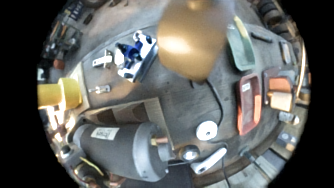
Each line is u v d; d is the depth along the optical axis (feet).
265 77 0.597
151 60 0.581
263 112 0.664
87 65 0.600
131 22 3.420
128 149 0.221
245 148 0.656
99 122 0.402
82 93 0.581
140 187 0.303
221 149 0.618
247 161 0.562
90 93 0.619
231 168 0.614
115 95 0.624
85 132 0.271
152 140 0.283
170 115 0.639
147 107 0.569
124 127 0.338
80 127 0.304
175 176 0.447
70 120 0.636
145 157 0.210
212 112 0.644
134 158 0.197
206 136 0.535
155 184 0.358
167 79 0.624
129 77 0.417
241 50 0.604
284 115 0.495
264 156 0.422
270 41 0.561
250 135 0.678
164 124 0.577
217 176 0.588
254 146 0.703
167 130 0.582
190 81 0.620
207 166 0.550
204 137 0.564
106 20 3.330
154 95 0.629
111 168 0.168
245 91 0.626
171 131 0.648
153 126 0.379
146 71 0.601
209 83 0.591
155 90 0.627
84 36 3.320
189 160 0.519
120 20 3.382
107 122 0.462
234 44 0.600
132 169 0.174
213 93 0.635
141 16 3.408
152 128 0.356
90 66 0.602
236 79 0.632
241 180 0.308
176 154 0.665
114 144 0.233
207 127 0.552
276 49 0.616
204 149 0.667
